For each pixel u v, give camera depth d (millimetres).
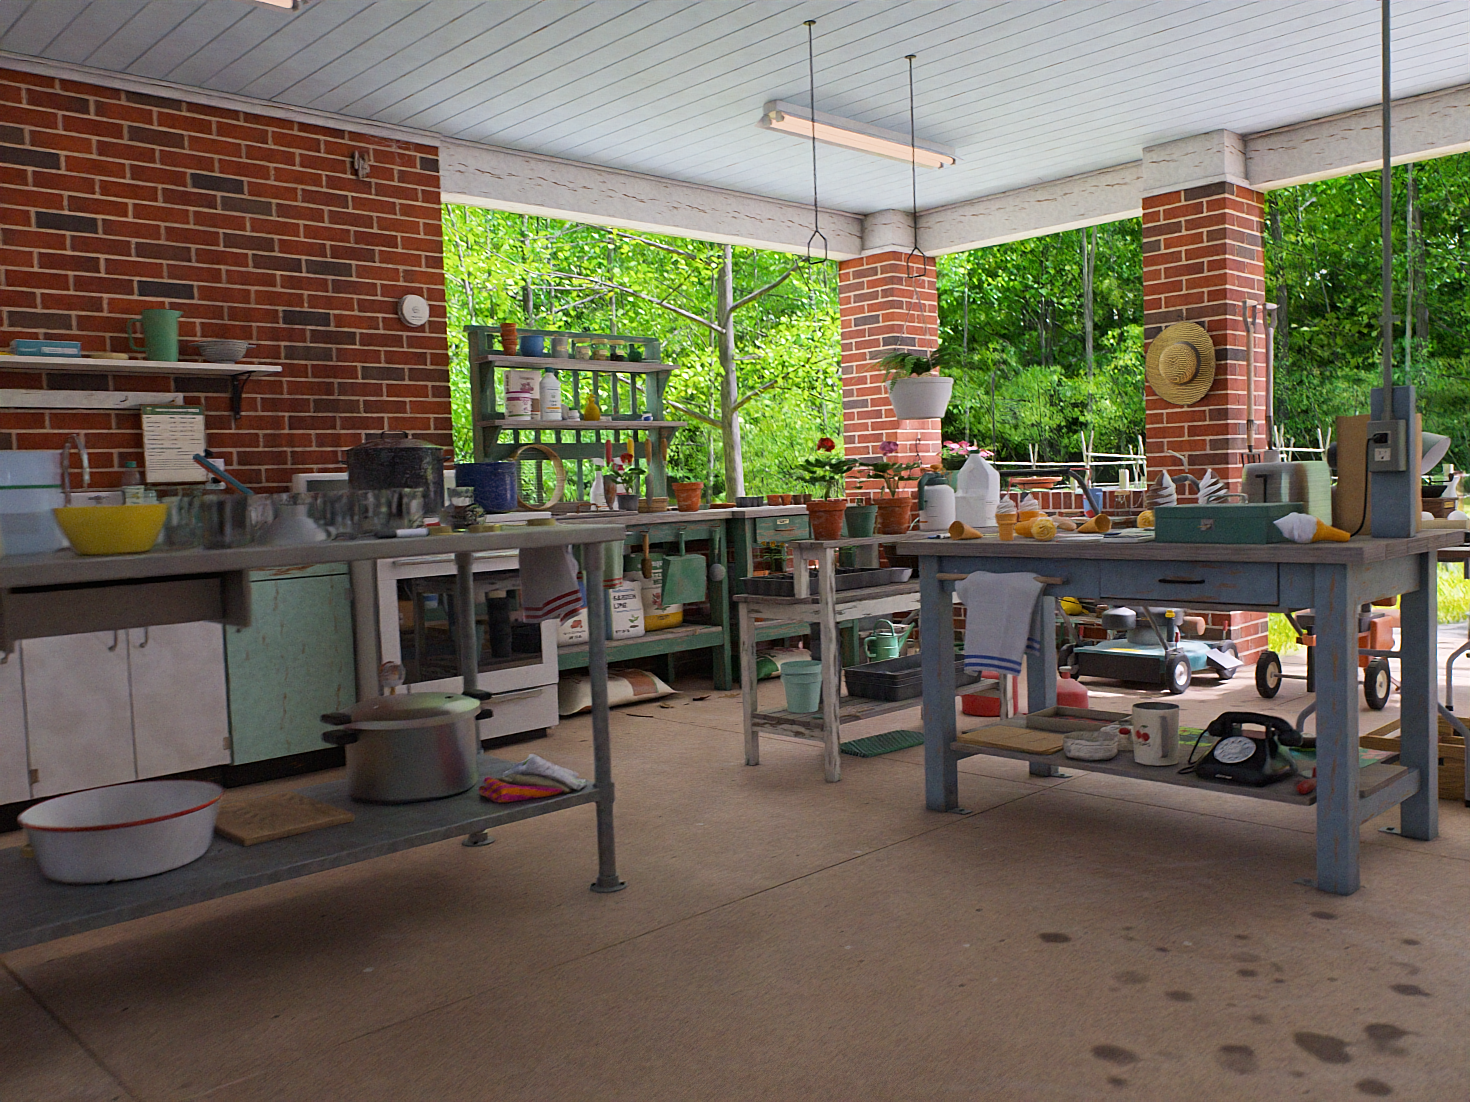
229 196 4729
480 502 4739
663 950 2622
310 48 4260
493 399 5543
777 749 4547
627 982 2460
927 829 3446
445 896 3027
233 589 2519
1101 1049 2100
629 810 3767
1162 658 5367
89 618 2382
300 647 4338
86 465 4117
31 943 2155
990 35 4383
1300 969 2400
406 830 2700
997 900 2852
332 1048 2215
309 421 4967
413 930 2799
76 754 3846
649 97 4937
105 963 2668
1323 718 2804
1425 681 3150
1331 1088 1941
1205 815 3481
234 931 2837
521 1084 2054
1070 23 4294
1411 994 2270
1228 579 2959
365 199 5115
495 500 4751
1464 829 3260
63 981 2575
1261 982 2347
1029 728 3748
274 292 4858
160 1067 2165
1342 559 2712
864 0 4018
